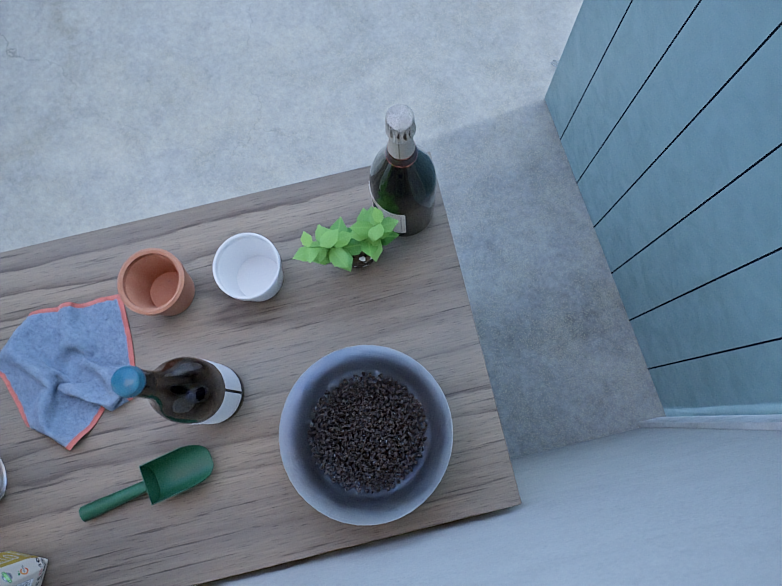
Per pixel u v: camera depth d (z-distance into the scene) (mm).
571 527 731
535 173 1881
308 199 999
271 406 941
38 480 928
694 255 1327
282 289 973
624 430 1738
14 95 1968
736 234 1157
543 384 1766
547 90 1871
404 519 907
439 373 944
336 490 879
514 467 1509
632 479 950
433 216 989
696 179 1232
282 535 906
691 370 1500
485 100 1928
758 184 1054
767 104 975
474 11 1985
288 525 909
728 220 1169
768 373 1191
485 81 1940
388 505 853
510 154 1894
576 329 1792
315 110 1935
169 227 996
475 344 951
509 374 1773
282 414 847
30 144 1936
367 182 1002
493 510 906
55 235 1880
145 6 2015
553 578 552
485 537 792
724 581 446
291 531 907
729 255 1200
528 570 596
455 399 936
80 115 1950
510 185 1876
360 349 869
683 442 1221
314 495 844
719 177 1156
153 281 972
